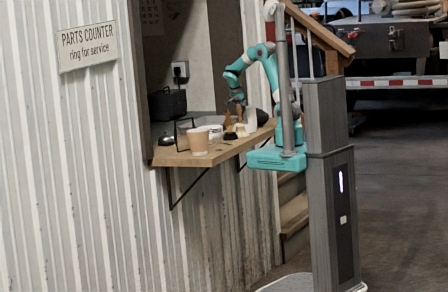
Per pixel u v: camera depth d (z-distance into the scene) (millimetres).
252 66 5756
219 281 5392
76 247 4140
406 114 10805
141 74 4595
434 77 9541
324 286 4668
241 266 5644
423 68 9656
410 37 9603
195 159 4611
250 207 5748
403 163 8507
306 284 4948
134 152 4592
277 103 4746
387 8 9940
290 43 10115
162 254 4793
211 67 5878
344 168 4666
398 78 9688
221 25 5554
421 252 6091
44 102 3960
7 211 3757
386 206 7201
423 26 9530
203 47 5873
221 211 5397
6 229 3752
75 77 4154
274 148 4751
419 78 9603
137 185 4609
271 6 4476
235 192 5568
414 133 9742
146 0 5961
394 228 6643
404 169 8286
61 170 4074
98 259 4323
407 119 10509
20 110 3823
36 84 3918
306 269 5965
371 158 8803
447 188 7554
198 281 5171
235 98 5038
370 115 10438
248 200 5725
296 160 4543
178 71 5883
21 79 3802
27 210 3869
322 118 4538
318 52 10165
